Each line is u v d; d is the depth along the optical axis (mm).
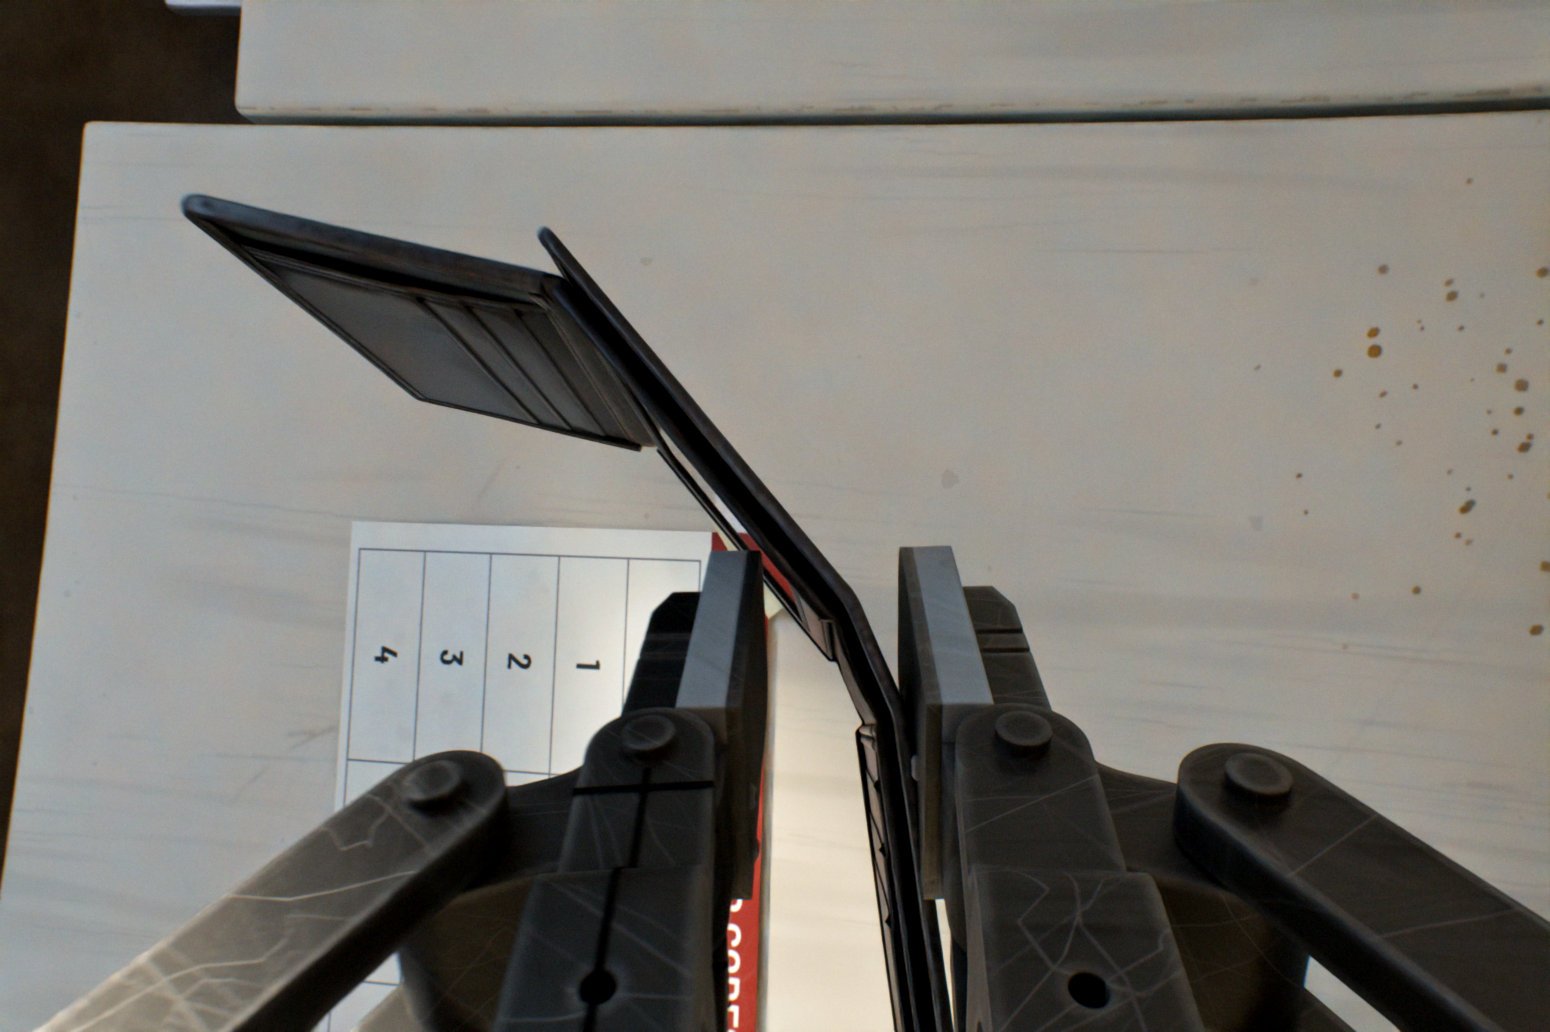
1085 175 303
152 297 357
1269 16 297
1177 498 293
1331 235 290
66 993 345
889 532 307
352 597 335
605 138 331
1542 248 281
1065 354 301
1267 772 82
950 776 93
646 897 67
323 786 334
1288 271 292
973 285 307
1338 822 79
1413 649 280
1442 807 276
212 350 352
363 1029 90
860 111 319
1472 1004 64
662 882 68
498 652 325
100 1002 69
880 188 314
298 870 79
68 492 358
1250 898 77
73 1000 344
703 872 72
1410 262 286
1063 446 299
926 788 100
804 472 312
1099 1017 58
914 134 313
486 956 85
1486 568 278
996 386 304
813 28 321
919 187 312
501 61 340
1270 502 288
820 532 310
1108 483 296
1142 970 61
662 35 330
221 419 350
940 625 110
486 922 84
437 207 340
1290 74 295
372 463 339
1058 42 307
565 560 323
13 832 353
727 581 121
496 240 336
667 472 320
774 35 323
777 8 324
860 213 315
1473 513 279
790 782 307
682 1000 60
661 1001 60
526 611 324
